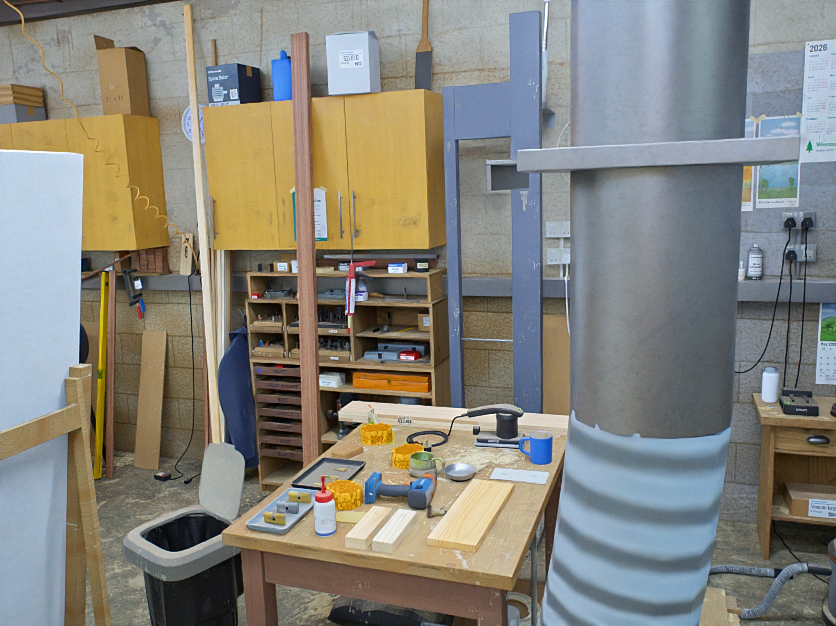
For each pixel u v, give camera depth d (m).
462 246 4.119
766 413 3.369
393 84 4.088
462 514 2.083
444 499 2.238
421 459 2.477
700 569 0.436
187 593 2.613
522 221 3.485
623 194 0.395
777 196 3.529
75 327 2.102
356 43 3.747
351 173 3.925
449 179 3.577
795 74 3.414
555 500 2.850
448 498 2.244
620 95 0.388
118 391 5.181
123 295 5.012
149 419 4.931
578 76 0.413
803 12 3.359
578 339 0.437
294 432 4.530
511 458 2.552
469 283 4.039
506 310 4.098
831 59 3.354
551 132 3.840
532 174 3.430
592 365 0.427
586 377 0.433
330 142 3.936
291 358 4.218
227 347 4.461
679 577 0.428
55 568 2.224
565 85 3.774
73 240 2.030
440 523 2.032
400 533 1.965
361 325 4.157
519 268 3.531
